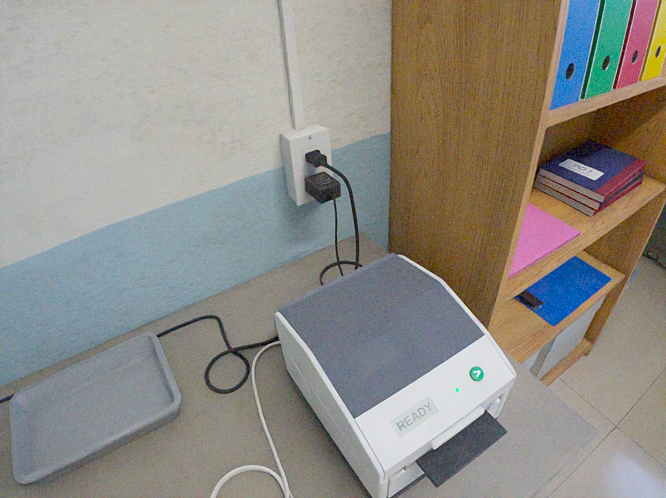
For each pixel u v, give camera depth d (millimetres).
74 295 585
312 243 798
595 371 1405
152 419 491
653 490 1037
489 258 650
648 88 636
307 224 766
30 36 396
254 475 468
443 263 765
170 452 495
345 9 583
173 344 639
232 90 561
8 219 480
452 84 576
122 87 481
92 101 470
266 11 526
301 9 550
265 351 620
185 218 625
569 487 1094
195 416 536
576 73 506
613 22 496
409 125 699
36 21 391
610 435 1203
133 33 455
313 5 555
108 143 507
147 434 515
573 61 489
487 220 622
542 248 804
